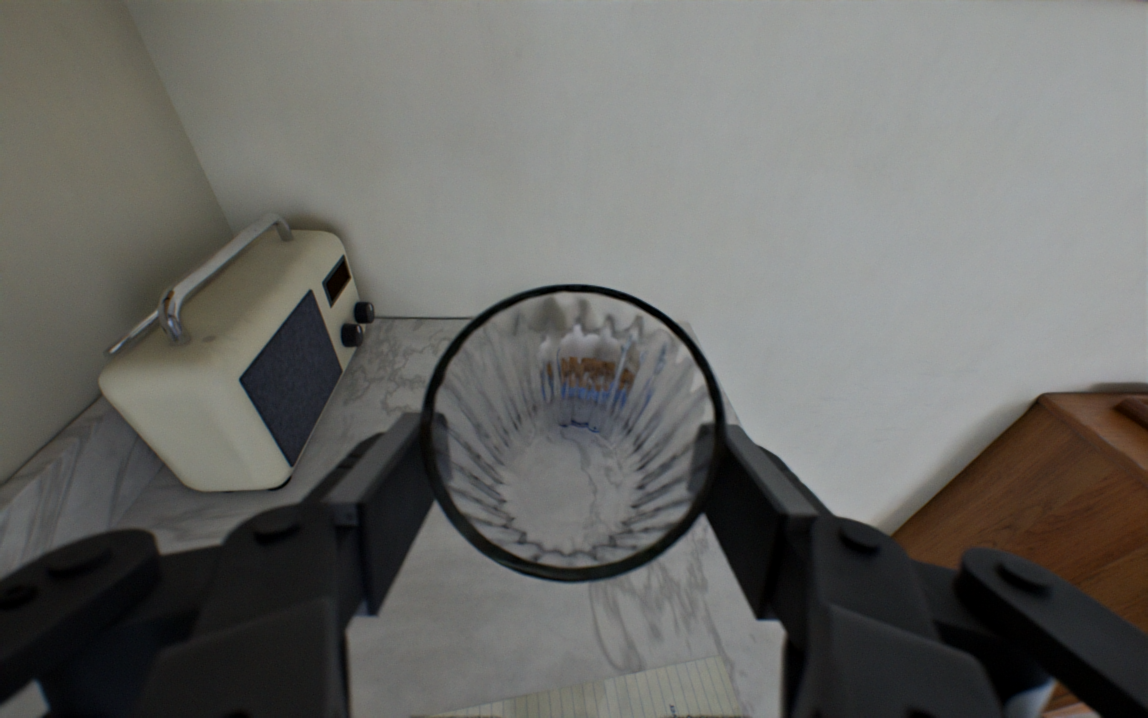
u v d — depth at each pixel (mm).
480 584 340
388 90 441
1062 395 893
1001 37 467
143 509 364
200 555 57
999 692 54
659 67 452
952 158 549
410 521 83
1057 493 879
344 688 55
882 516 1198
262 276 384
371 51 419
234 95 430
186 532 352
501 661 301
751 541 76
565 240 567
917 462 1029
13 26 297
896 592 51
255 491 385
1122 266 696
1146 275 715
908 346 766
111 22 367
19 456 301
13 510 281
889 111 504
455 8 404
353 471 71
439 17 407
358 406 475
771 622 336
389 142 471
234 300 352
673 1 418
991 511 1004
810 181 550
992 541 1002
